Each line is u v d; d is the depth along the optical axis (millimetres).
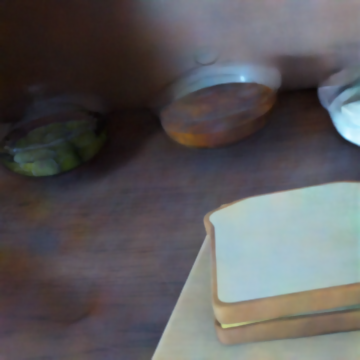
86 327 540
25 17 798
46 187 719
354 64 752
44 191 713
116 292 565
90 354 516
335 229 493
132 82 807
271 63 768
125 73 804
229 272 480
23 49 815
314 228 499
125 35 785
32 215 682
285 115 738
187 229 614
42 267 612
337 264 464
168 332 491
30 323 556
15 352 533
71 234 643
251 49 766
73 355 518
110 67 804
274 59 766
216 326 467
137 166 716
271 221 515
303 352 452
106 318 543
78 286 581
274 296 452
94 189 697
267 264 478
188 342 479
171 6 762
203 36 770
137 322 533
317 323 456
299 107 746
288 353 454
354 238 482
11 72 830
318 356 447
